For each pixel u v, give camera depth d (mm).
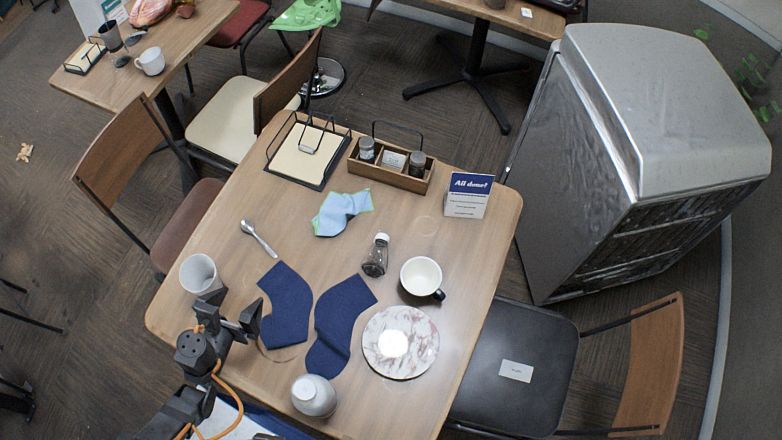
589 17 2149
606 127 1099
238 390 1546
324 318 972
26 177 2036
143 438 529
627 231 1192
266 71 2444
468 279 1031
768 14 1440
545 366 1176
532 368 1170
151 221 1919
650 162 964
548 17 1606
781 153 1473
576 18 2198
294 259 1047
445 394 888
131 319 1660
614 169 1068
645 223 1170
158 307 962
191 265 939
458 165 2122
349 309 985
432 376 910
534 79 2468
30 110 2342
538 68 2524
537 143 1544
